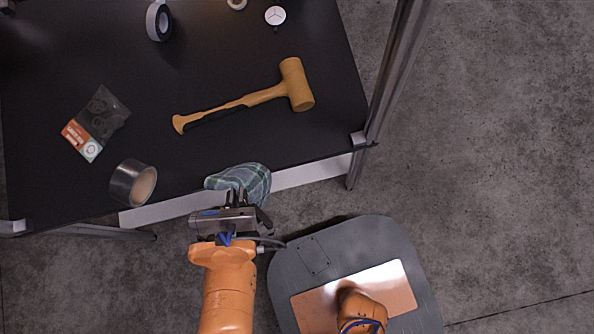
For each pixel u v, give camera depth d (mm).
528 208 1524
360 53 1711
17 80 987
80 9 1018
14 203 918
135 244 1603
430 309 1194
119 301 1559
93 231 1166
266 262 1551
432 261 1508
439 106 1636
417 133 1618
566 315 1433
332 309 1205
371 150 1617
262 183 772
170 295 1550
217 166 902
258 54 954
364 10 1754
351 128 898
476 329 1446
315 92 923
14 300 1589
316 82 928
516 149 1575
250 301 547
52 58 993
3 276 1614
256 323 1505
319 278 1236
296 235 1565
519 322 1440
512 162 1566
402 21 428
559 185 1534
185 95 945
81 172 922
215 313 514
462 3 1728
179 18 991
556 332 1424
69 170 926
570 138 1569
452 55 1679
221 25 978
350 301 902
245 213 560
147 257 1589
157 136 928
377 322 858
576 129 1575
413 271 1221
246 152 904
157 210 1393
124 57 979
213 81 948
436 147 1600
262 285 1534
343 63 934
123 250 1601
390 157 1605
